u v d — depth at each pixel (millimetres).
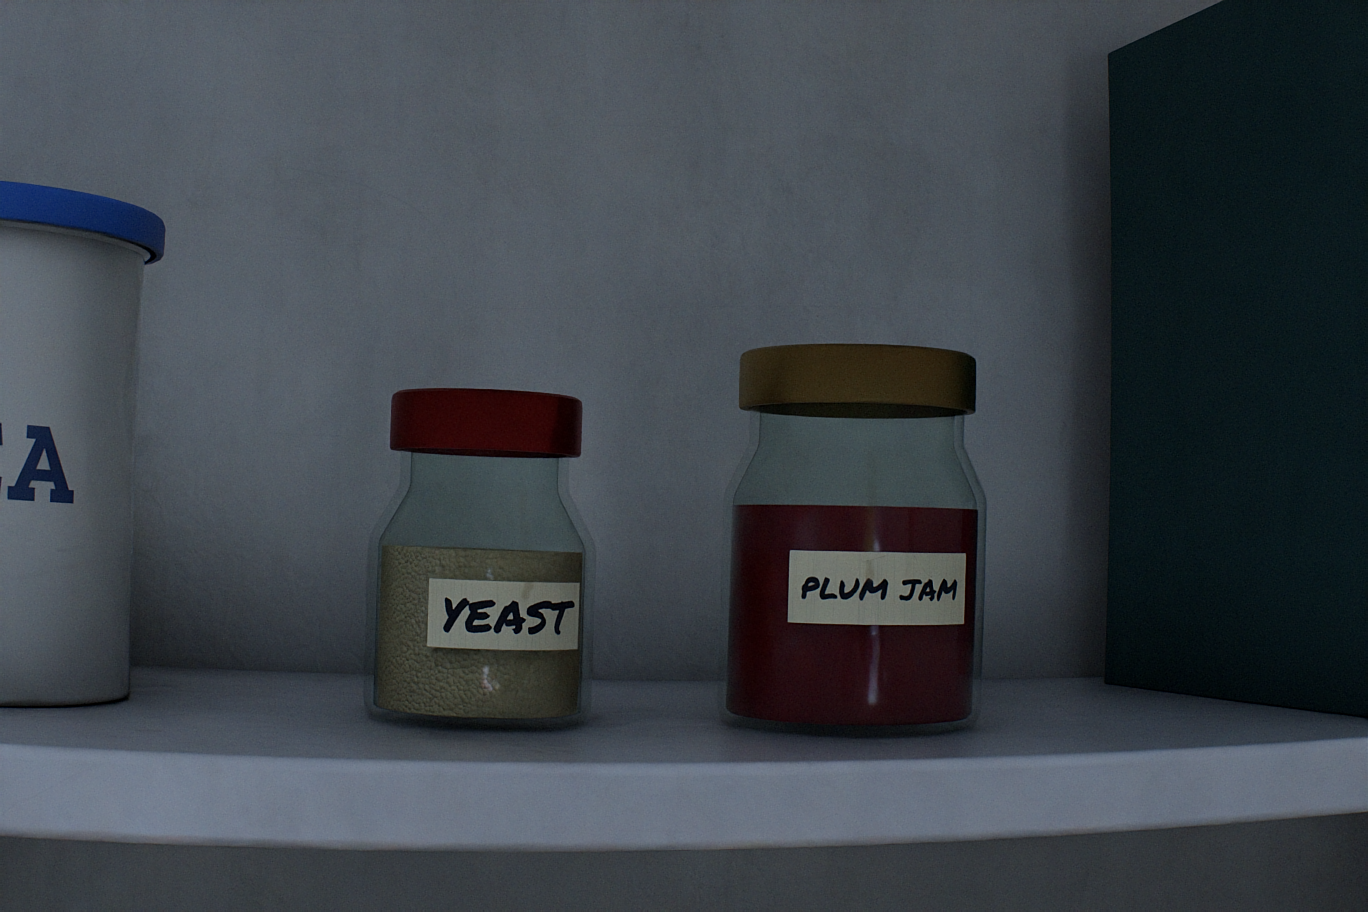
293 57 649
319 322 641
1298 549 547
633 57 679
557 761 406
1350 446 526
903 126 702
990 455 696
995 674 687
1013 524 695
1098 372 710
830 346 484
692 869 651
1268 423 569
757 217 684
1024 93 716
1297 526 549
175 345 629
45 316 461
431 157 657
